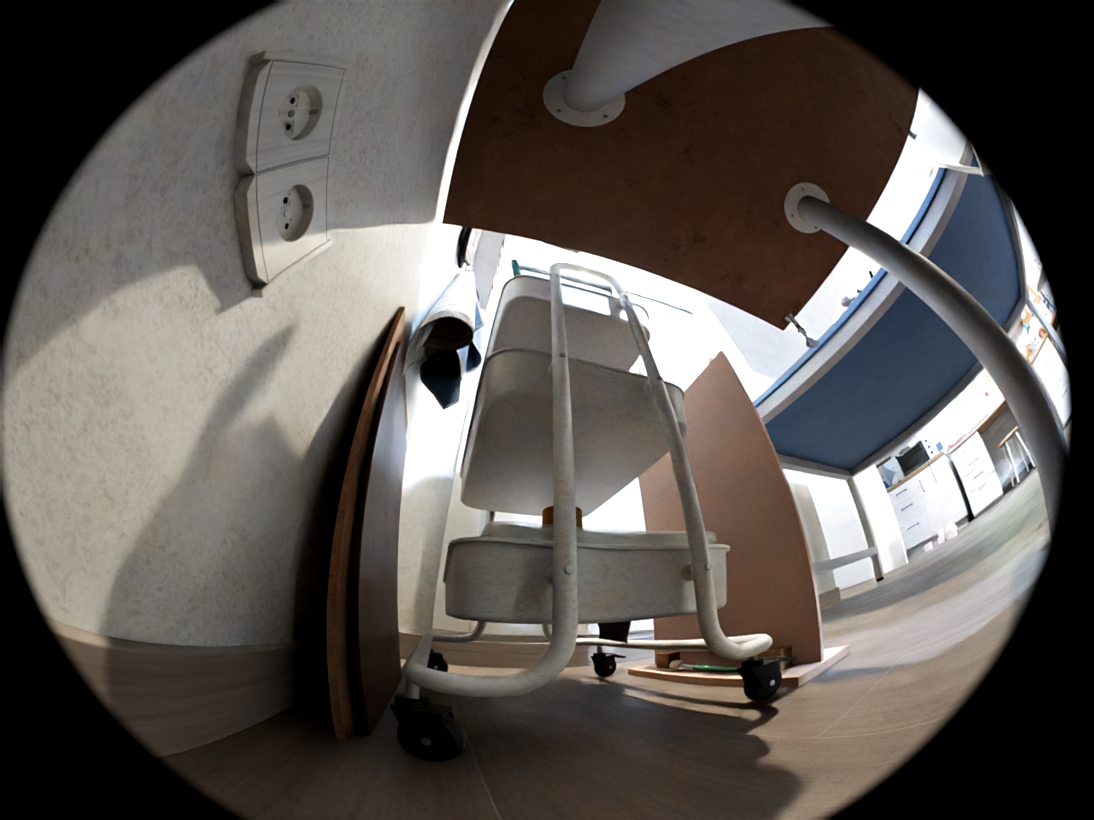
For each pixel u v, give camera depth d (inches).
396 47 3.26
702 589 8.96
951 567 10.04
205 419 4.47
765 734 4.00
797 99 6.46
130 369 2.25
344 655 7.09
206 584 4.07
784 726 3.99
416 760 4.37
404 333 18.94
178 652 2.08
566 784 3.61
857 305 20.98
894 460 83.53
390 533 16.96
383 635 11.58
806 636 9.64
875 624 10.27
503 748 6.09
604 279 23.76
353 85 3.56
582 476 20.96
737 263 19.05
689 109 10.12
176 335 3.18
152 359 2.73
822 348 26.25
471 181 15.65
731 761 3.15
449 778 3.63
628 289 84.44
